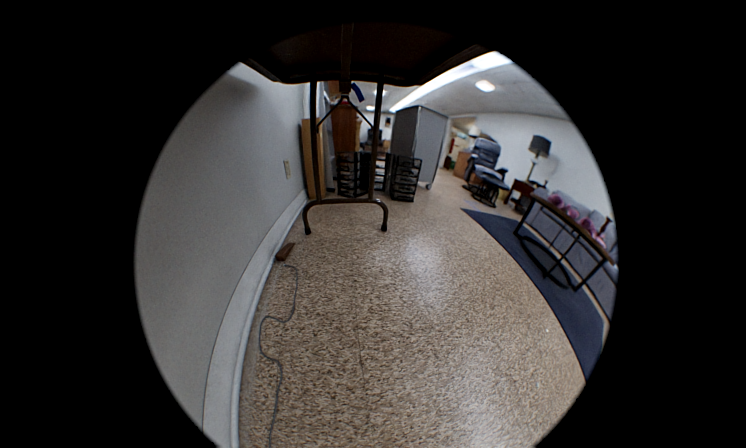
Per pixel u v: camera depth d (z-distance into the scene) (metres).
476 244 0.755
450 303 0.454
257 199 0.410
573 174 0.726
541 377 0.213
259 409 0.173
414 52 0.125
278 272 0.487
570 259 0.805
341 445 0.157
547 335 0.324
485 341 0.349
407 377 0.288
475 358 0.314
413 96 2.264
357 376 0.284
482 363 0.300
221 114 0.125
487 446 0.119
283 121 0.450
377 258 0.588
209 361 0.150
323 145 0.870
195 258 0.168
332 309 0.411
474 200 1.586
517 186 1.641
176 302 0.109
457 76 0.964
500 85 0.731
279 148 0.495
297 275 0.488
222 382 0.154
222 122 0.142
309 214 0.834
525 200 1.853
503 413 0.176
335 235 0.682
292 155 0.662
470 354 0.324
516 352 0.305
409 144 1.116
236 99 0.139
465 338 0.362
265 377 0.236
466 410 0.210
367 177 1.061
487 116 1.928
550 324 0.358
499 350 0.321
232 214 0.289
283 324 0.352
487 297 0.477
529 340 0.327
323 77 0.241
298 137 0.689
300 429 0.168
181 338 0.100
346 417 0.209
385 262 0.575
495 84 0.774
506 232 0.979
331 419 0.201
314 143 0.393
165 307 0.082
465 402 0.227
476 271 0.582
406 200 1.111
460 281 0.531
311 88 0.241
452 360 0.316
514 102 0.936
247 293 0.347
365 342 0.350
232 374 0.196
